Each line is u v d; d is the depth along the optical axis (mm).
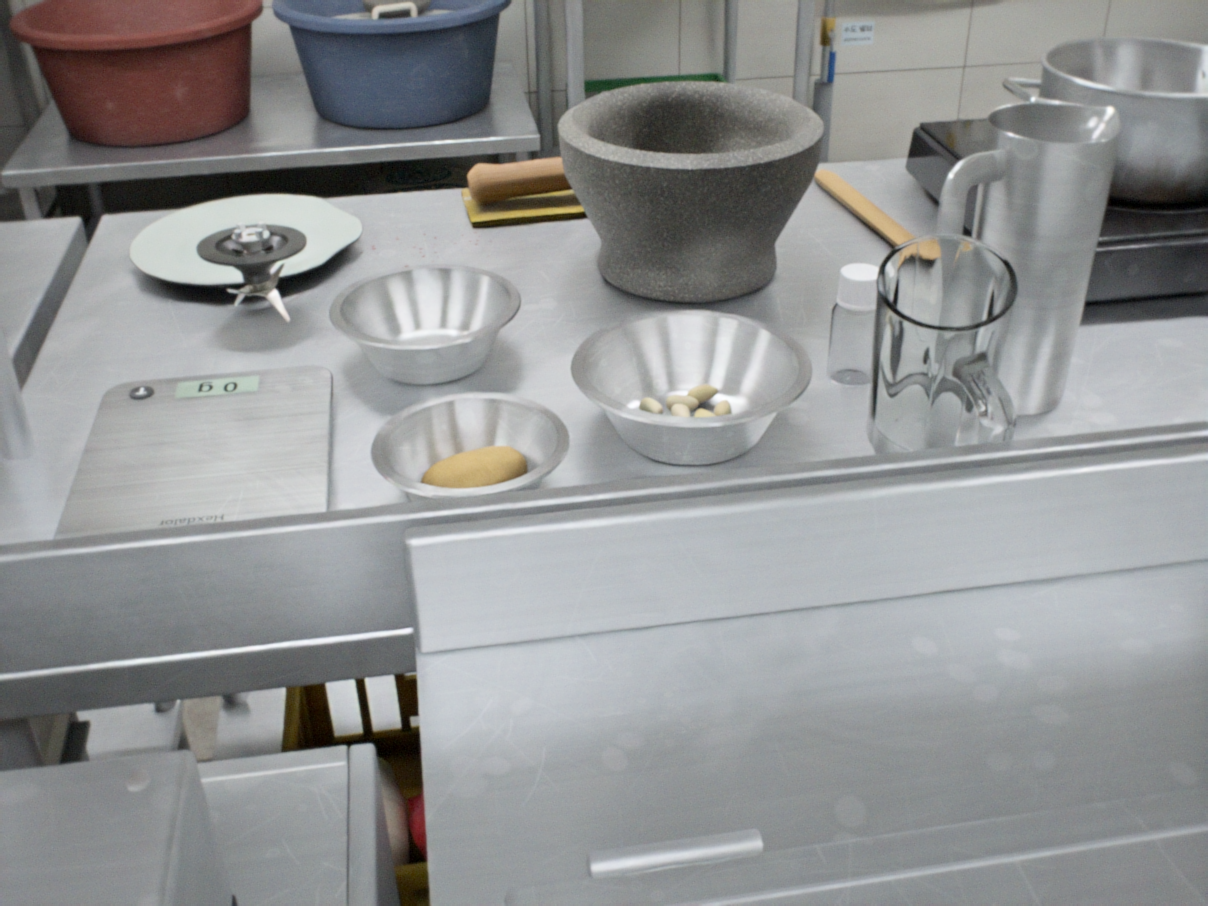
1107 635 727
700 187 1010
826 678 700
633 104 1165
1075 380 980
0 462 900
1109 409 942
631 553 707
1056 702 681
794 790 631
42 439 926
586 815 620
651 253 1076
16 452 900
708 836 588
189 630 714
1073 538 755
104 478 848
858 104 3517
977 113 3589
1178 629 730
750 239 1069
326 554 703
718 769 644
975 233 899
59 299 1193
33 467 894
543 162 1269
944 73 3511
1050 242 858
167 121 2692
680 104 1178
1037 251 863
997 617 742
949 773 639
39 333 1121
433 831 612
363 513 700
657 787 634
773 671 705
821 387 976
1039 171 834
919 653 716
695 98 1175
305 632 728
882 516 722
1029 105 894
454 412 878
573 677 704
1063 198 840
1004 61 3520
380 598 724
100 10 2923
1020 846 579
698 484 721
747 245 1074
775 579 734
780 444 907
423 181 3124
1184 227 1069
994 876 565
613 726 671
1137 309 1084
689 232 1044
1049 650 717
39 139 2780
